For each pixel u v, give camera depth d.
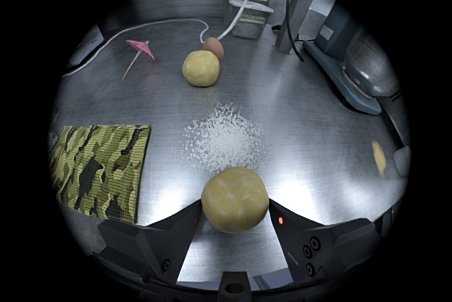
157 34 0.302
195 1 0.348
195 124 0.169
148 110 0.170
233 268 0.102
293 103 0.211
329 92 0.255
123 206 0.108
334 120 0.213
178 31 0.315
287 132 0.182
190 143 0.157
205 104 0.185
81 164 0.115
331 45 0.272
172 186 0.132
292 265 0.058
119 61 0.226
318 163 0.166
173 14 0.384
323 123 0.203
